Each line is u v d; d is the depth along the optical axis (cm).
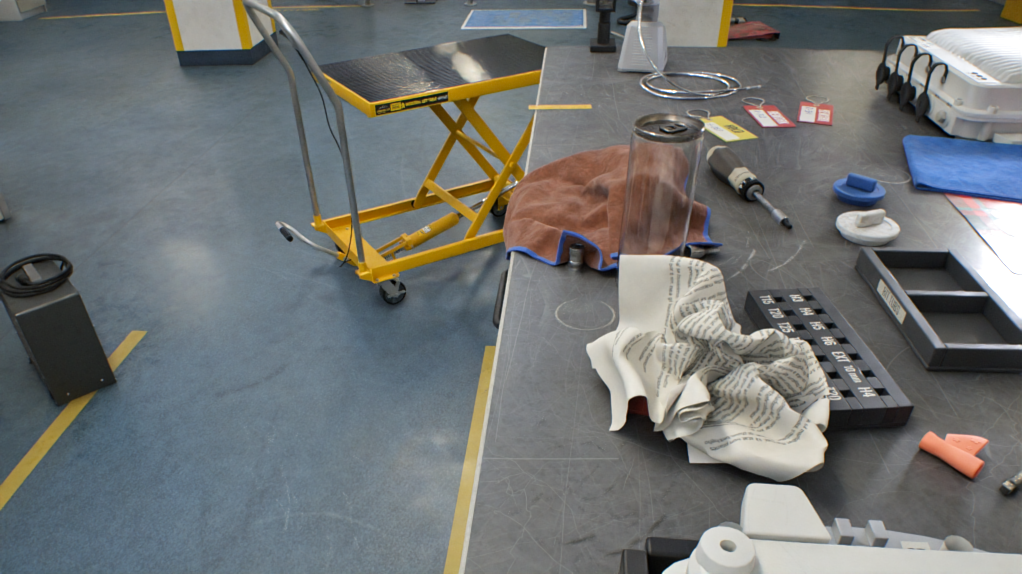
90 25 609.5
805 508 33.3
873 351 61.7
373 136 357.8
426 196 263.1
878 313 66.3
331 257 259.1
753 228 80.5
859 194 83.5
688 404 49.3
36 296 183.8
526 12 572.4
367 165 327.9
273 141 355.9
